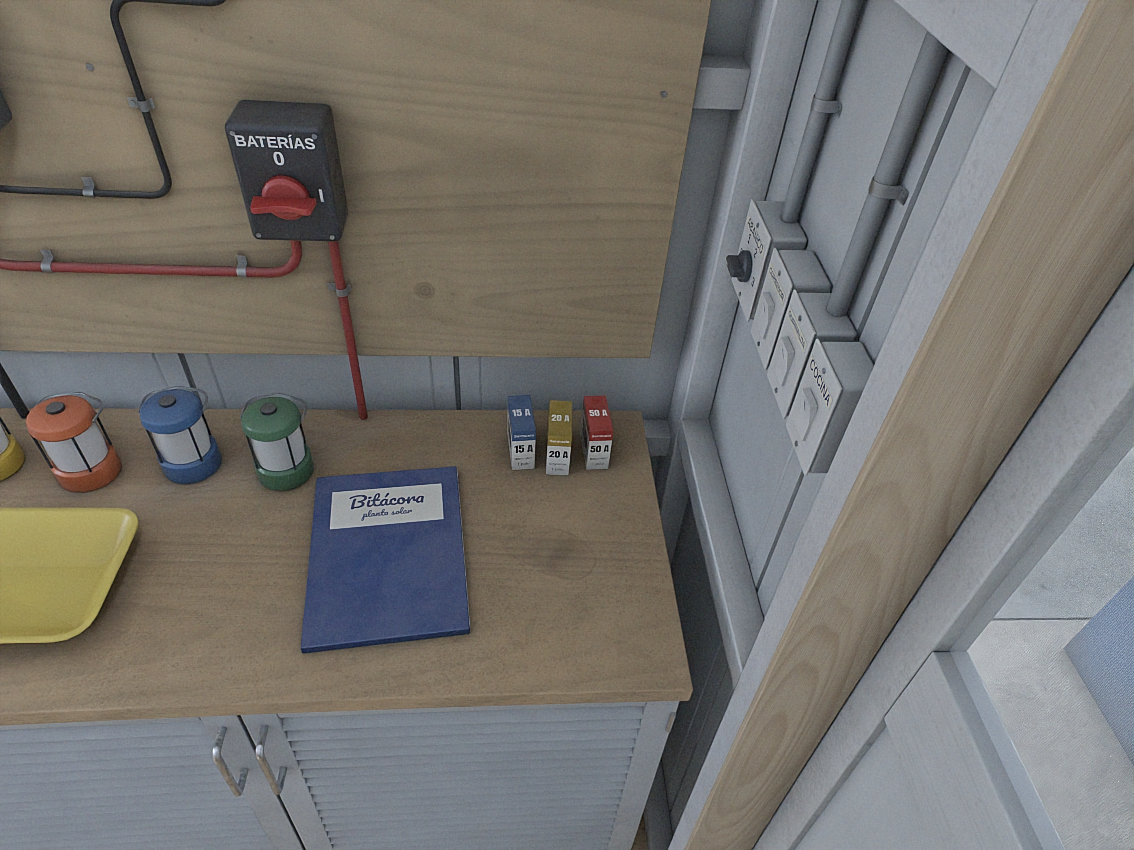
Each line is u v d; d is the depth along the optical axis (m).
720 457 1.279
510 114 0.971
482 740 1.085
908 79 0.695
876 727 0.867
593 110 0.973
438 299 1.155
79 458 1.107
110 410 1.270
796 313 0.821
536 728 1.070
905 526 0.697
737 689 1.020
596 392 1.396
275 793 1.066
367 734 1.051
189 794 1.152
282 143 0.903
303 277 1.116
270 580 1.056
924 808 0.769
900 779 0.836
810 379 0.783
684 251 1.202
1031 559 0.654
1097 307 0.536
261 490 1.168
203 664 0.964
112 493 1.148
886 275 0.729
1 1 0.860
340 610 1.013
